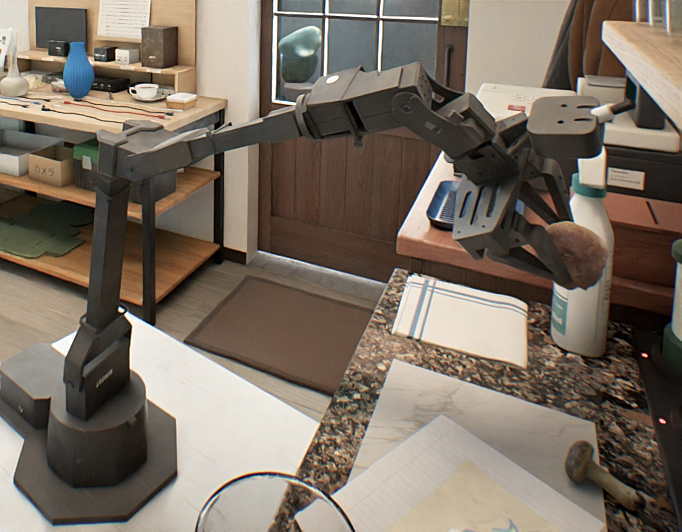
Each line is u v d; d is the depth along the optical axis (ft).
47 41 10.065
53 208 10.112
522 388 2.125
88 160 7.918
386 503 1.660
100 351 2.442
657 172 3.237
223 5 8.733
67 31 9.822
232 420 2.764
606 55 4.550
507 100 3.982
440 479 1.739
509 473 1.760
